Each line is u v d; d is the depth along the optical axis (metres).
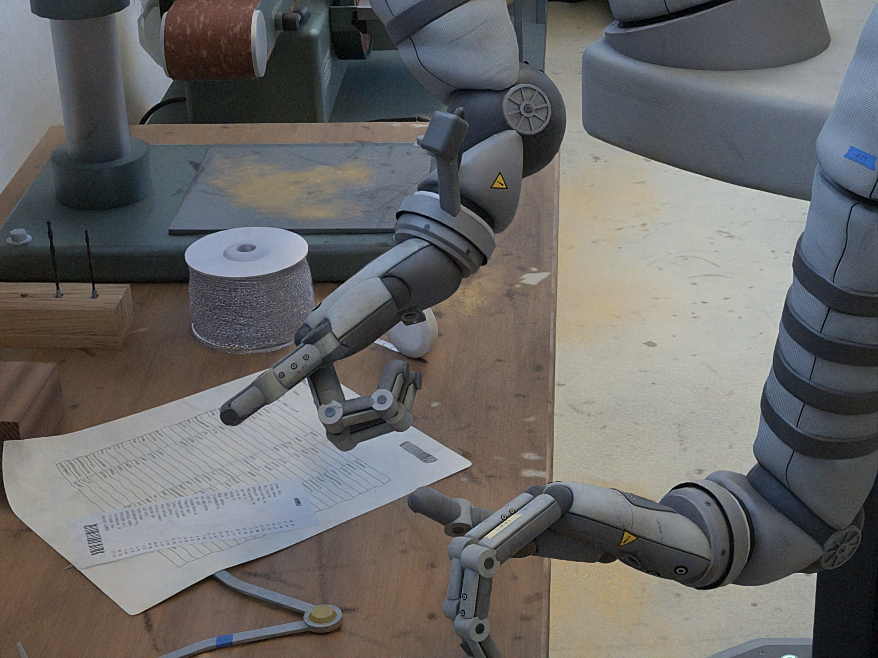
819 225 1.012
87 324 1.479
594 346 3.322
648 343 3.325
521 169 1.147
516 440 1.332
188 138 1.923
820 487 1.096
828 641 1.900
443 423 1.358
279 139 1.911
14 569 1.204
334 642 1.119
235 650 1.116
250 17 2.079
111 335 1.481
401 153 1.750
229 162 1.745
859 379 1.045
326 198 1.655
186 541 1.218
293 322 1.479
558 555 1.077
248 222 1.612
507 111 1.143
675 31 1.422
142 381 1.435
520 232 1.671
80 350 1.488
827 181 1.002
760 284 3.532
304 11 2.316
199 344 1.490
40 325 1.484
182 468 1.310
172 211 1.653
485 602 1.012
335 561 1.199
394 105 2.485
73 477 1.304
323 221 1.608
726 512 1.081
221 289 1.459
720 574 1.087
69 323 1.480
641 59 1.452
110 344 1.485
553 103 1.158
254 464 1.312
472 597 1.010
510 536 1.020
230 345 1.477
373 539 1.221
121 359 1.471
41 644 1.129
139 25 2.674
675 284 3.546
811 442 1.074
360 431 1.110
